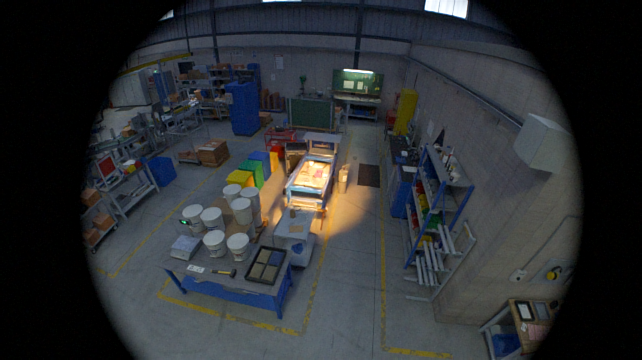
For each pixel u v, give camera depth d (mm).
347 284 3435
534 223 1693
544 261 1946
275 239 4071
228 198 3706
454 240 2823
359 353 2662
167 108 10344
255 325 2857
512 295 2365
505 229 1882
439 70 4184
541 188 1495
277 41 8561
